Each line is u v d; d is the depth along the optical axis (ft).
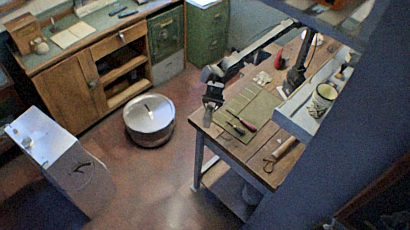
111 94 8.466
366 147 1.899
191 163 7.477
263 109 4.812
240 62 3.704
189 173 7.295
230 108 4.813
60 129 4.808
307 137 2.818
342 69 3.382
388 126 1.658
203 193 6.947
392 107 1.564
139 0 6.906
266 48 8.218
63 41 6.009
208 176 6.432
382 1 1.515
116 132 8.127
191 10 8.193
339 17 1.981
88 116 7.653
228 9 8.639
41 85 5.877
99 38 6.325
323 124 2.123
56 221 6.479
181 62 9.389
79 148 4.839
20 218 6.491
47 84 6.004
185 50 9.058
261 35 8.738
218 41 9.411
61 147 4.574
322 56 5.778
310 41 3.943
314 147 2.350
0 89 5.643
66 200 6.826
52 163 4.394
